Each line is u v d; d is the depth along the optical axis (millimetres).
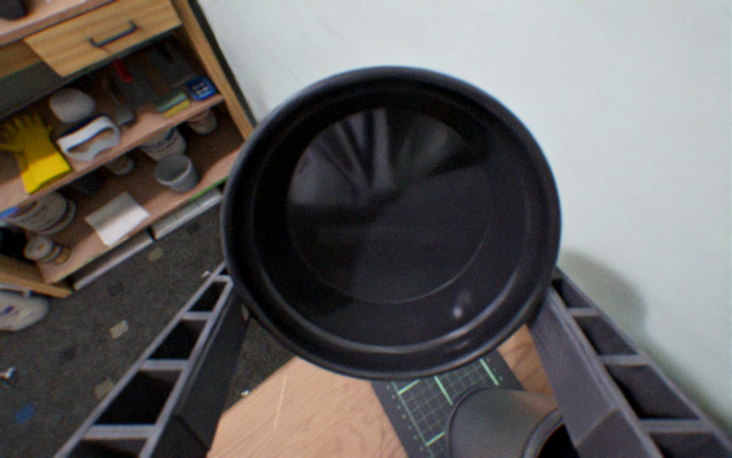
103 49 811
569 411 80
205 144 1469
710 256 198
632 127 191
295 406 330
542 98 227
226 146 1461
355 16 347
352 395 332
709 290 211
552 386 88
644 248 231
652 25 157
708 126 162
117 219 1310
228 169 1406
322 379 340
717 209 180
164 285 1322
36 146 1014
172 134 1357
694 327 236
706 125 162
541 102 229
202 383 75
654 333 271
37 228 1250
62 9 716
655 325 265
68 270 1229
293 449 314
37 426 1119
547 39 200
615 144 205
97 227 1294
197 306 90
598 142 213
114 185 1387
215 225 1432
